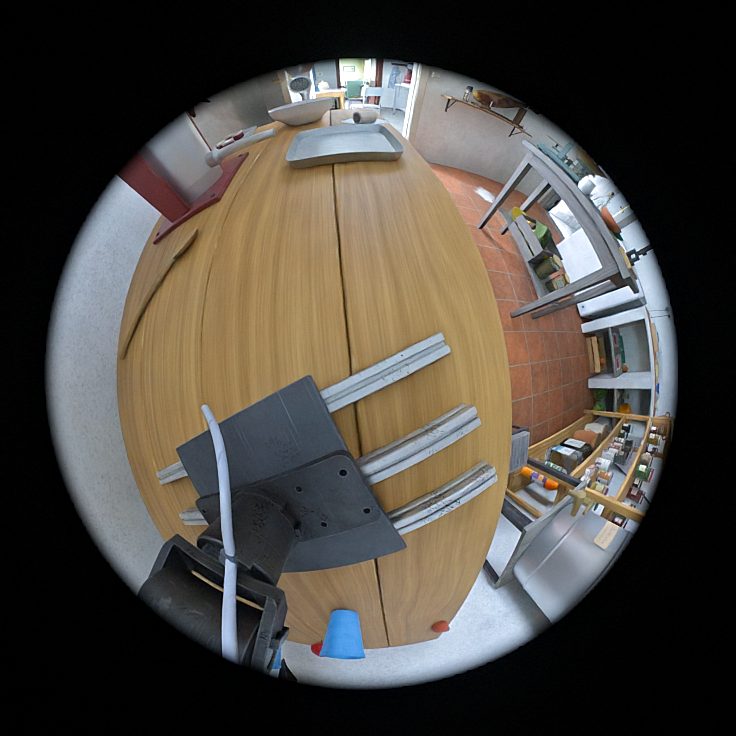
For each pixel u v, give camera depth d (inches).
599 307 25.40
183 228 6.28
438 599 5.26
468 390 5.82
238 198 6.29
